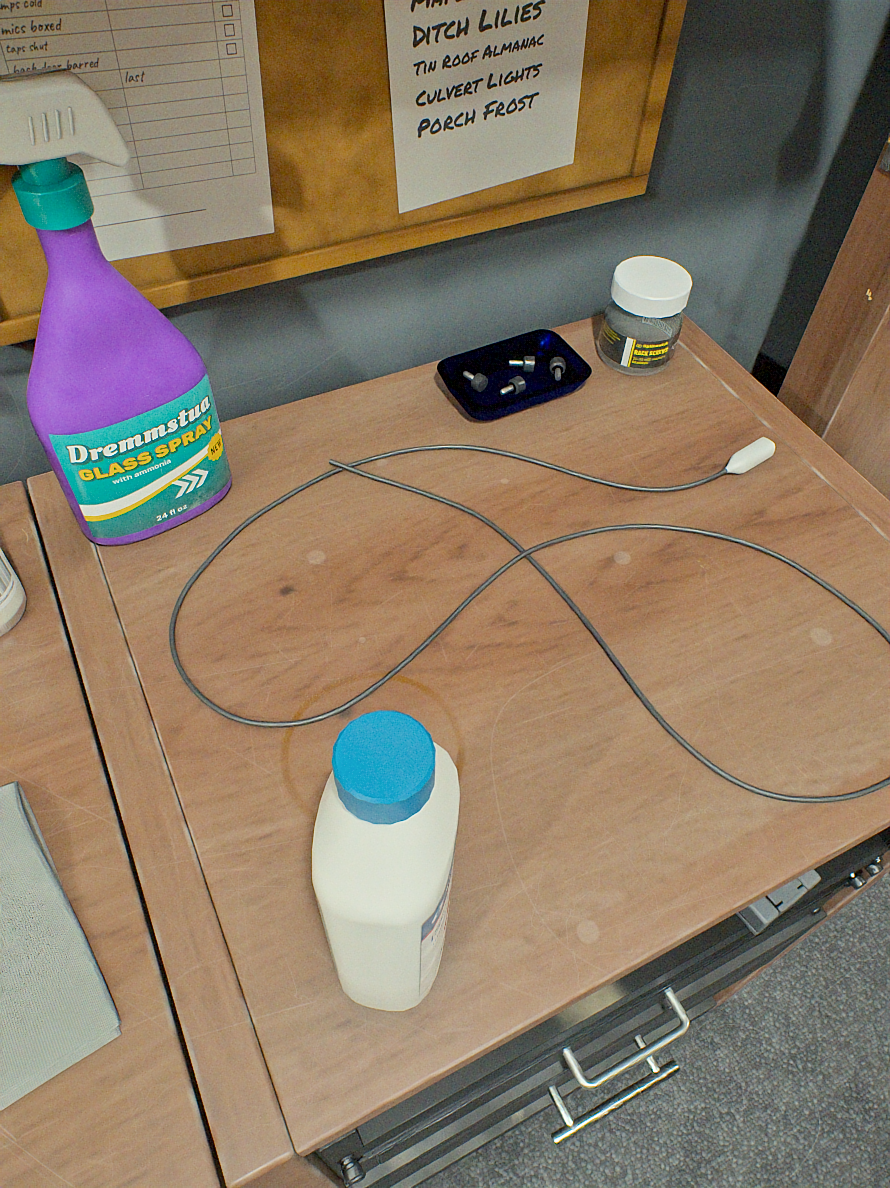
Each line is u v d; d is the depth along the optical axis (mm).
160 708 489
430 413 653
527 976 408
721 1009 1144
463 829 451
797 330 927
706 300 822
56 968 399
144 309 468
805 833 457
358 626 529
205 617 529
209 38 459
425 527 581
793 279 859
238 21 459
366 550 567
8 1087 369
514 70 551
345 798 266
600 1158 1037
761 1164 1039
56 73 382
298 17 472
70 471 502
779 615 546
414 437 636
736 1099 1080
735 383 688
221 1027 390
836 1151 1049
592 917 426
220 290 565
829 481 623
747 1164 1038
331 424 641
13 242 490
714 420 659
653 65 592
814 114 712
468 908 426
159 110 474
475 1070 556
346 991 390
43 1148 360
